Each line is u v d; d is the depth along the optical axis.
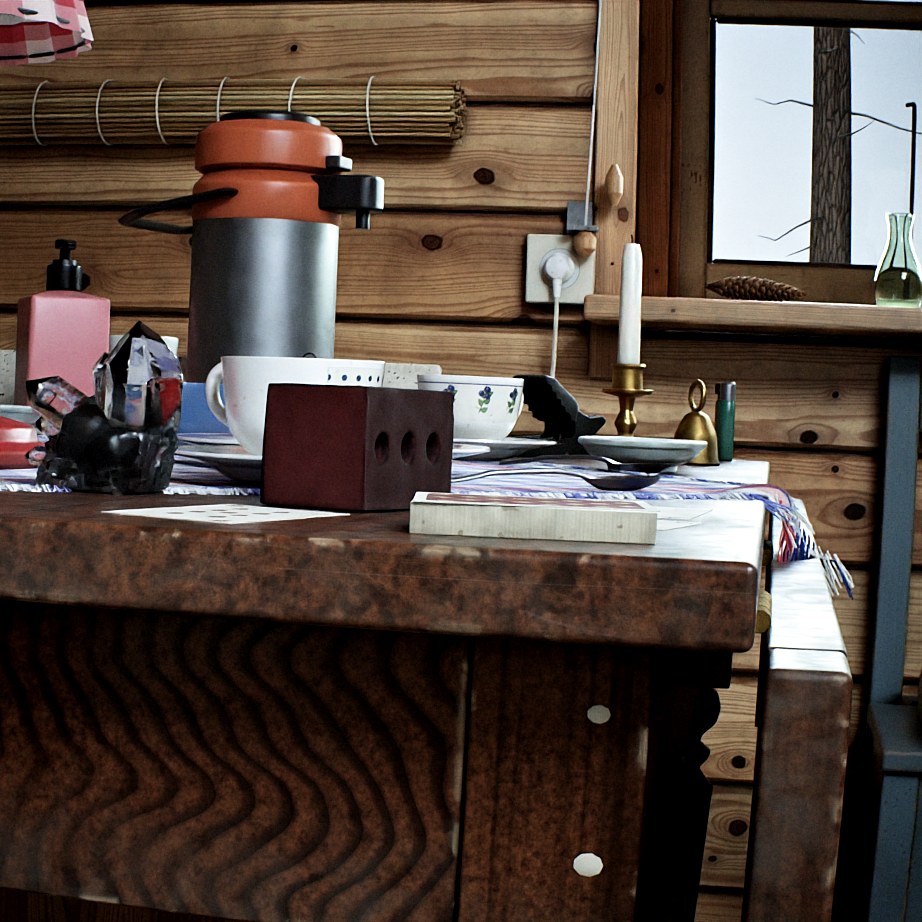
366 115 2.214
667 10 2.194
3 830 0.705
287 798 0.673
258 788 0.676
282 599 0.611
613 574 0.580
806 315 1.986
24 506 0.696
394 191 2.293
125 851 0.691
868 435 2.129
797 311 1.989
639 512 0.628
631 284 1.625
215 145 1.573
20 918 1.183
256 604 0.614
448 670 0.655
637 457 1.281
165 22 2.376
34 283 2.430
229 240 1.563
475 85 2.261
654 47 2.199
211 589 0.618
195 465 1.100
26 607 0.701
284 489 0.758
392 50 2.291
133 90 2.304
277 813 0.674
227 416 0.912
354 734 0.665
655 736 0.676
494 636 0.593
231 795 0.679
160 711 0.686
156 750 0.687
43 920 1.179
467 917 0.650
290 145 1.557
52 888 0.700
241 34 2.347
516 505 0.634
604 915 0.635
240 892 0.678
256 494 0.838
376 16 2.296
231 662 0.678
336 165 1.573
